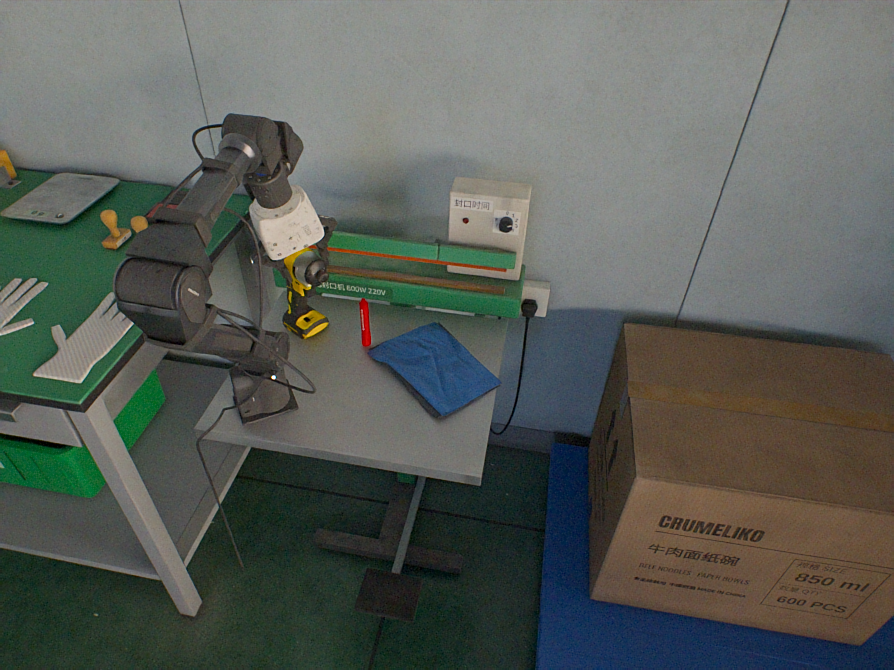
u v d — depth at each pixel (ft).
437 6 3.808
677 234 4.481
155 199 4.816
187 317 2.300
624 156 4.187
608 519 4.318
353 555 5.407
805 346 4.572
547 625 4.514
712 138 4.001
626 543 4.113
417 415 3.426
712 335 4.650
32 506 4.972
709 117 3.922
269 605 5.057
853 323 4.674
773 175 4.078
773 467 3.723
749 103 3.824
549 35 3.792
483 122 4.222
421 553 5.290
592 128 4.107
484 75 4.020
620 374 4.562
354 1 3.881
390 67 4.102
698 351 4.508
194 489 5.121
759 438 3.893
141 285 2.236
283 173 2.981
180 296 2.236
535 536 5.579
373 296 4.171
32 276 4.013
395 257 3.975
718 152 4.051
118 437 3.644
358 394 3.540
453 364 3.704
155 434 5.559
